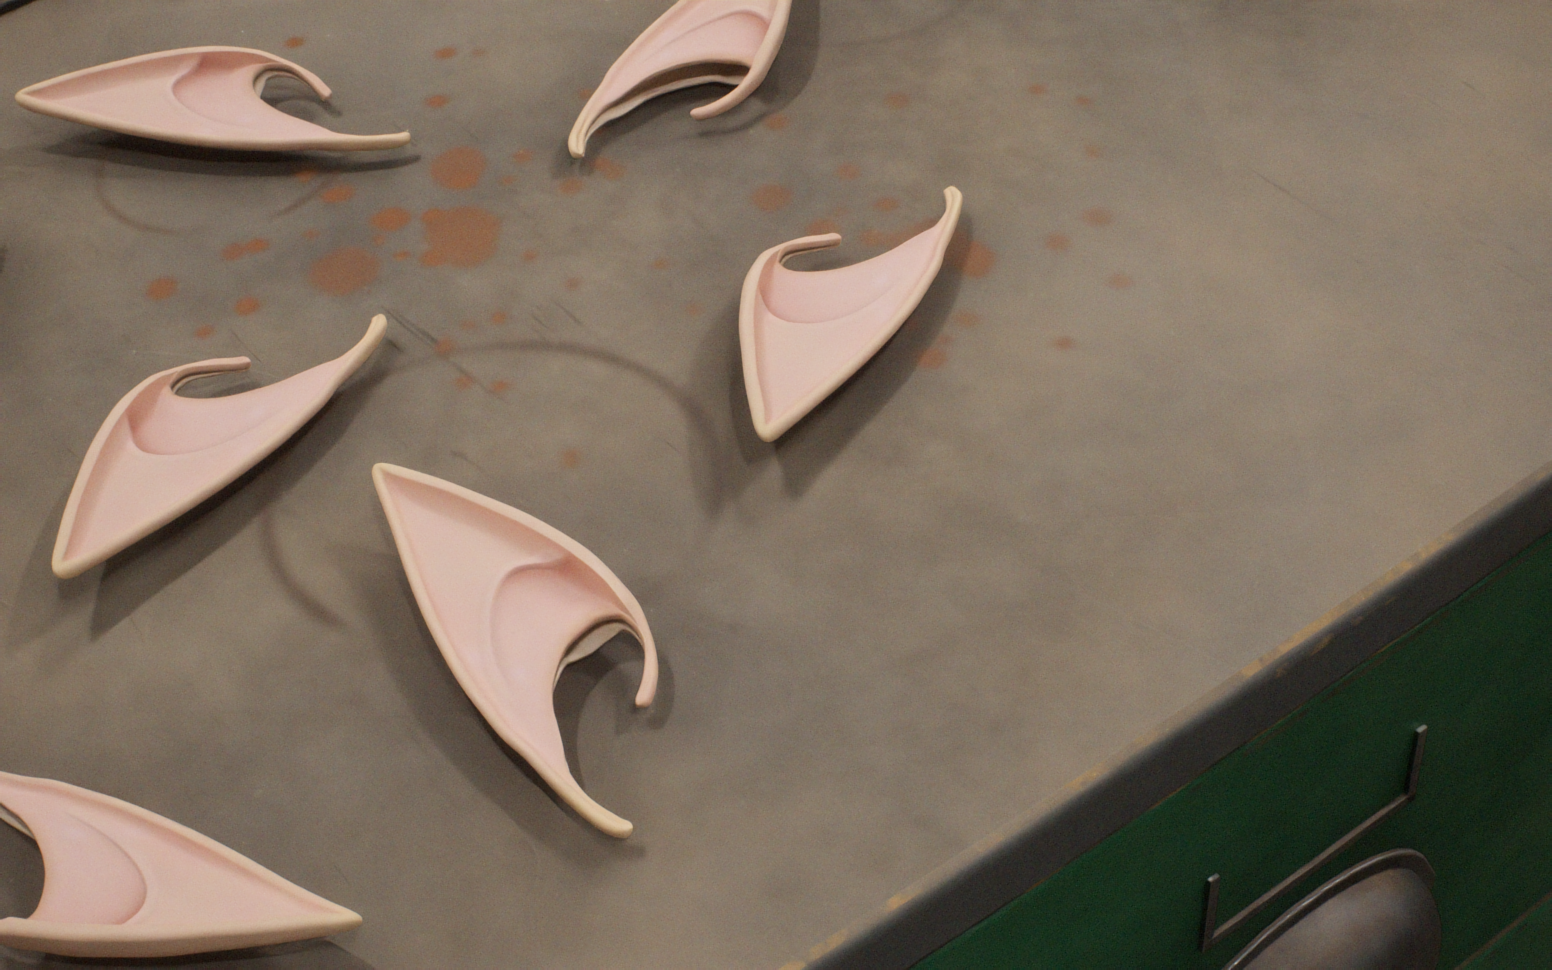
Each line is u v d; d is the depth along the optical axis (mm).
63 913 477
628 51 693
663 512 570
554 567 541
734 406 596
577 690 531
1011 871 502
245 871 481
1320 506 562
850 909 485
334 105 701
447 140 685
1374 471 570
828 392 579
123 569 564
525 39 722
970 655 533
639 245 645
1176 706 520
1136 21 714
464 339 620
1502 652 603
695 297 628
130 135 697
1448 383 591
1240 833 563
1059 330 612
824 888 489
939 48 708
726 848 497
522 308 628
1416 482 566
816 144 675
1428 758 608
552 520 570
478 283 636
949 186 658
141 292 641
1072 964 545
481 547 545
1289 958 599
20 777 505
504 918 486
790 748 516
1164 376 597
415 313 629
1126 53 702
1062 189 655
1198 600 542
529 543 543
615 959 478
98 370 618
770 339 594
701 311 624
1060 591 546
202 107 686
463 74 710
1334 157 661
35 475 590
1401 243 632
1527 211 641
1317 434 580
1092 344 607
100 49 733
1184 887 559
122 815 497
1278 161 661
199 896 477
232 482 585
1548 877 711
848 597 548
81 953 468
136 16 746
